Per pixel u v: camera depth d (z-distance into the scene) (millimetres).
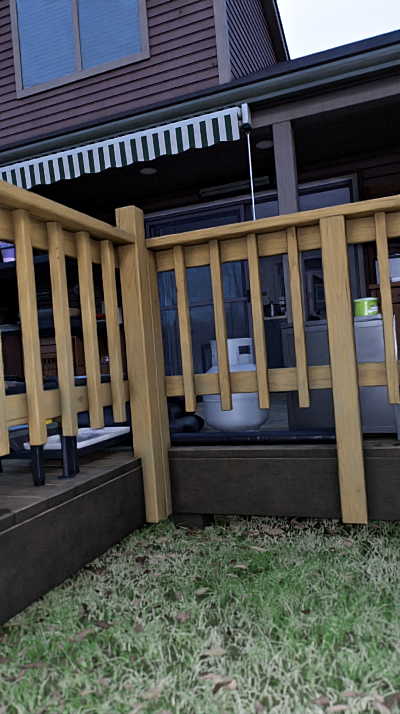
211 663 1284
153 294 2200
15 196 1433
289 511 2037
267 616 1448
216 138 3916
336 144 4881
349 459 1899
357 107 3772
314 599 1507
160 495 2124
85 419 2506
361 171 5132
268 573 1694
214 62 5327
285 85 3766
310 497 2006
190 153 4825
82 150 4319
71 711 1138
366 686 1124
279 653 1259
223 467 2131
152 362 2145
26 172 4533
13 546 1396
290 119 3889
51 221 1685
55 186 5413
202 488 2167
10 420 1473
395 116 4380
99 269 2119
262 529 2247
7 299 6478
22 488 1701
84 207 6194
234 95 3890
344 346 1895
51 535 1546
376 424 2063
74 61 5929
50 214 1609
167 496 2185
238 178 5572
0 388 1392
